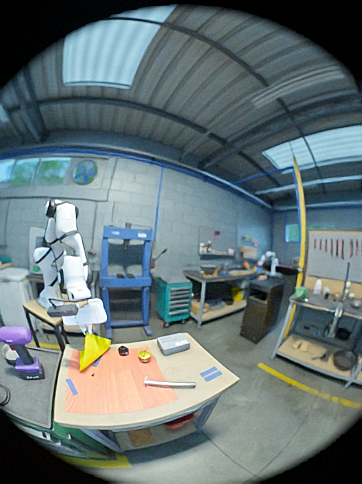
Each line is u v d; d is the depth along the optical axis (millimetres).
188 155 2553
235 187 3102
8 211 925
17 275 837
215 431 382
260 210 3933
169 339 554
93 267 1850
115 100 1017
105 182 1842
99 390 227
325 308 752
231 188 3213
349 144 706
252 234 3720
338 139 818
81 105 896
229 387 318
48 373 207
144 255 1911
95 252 1826
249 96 920
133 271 2178
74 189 1595
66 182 1541
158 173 2275
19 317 747
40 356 258
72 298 362
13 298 729
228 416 522
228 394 782
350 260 851
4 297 629
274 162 2339
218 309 2486
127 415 169
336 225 2312
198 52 381
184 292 2105
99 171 1809
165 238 2431
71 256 418
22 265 1166
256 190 3816
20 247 1141
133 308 2190
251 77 599
